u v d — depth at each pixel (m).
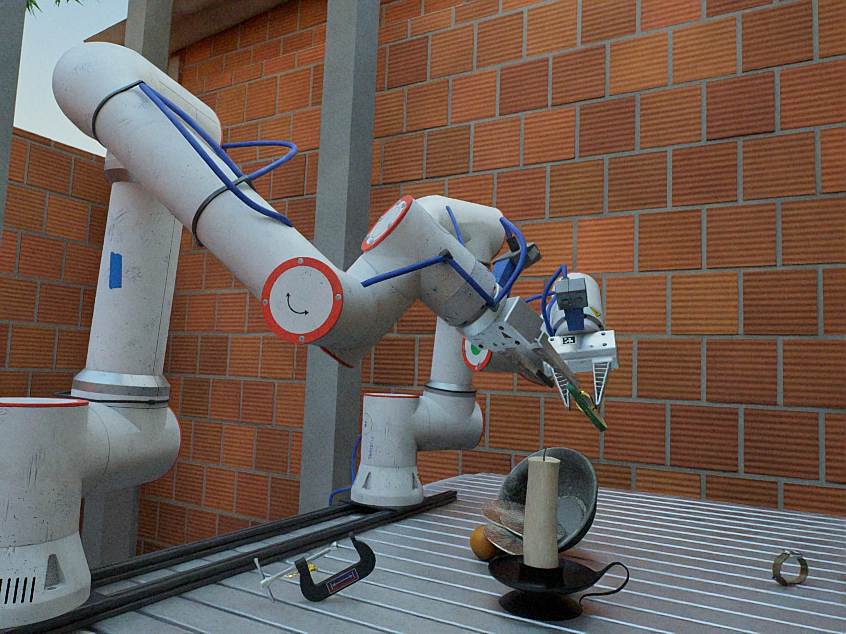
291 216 2.818
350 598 0.792
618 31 2.154
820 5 1.853
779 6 1.907
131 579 0.823
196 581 0.797
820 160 1.819
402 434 1.247
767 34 1.916
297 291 0.570
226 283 2.986
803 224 1.822
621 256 2.075
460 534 1.122
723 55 1.976
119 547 2.787
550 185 2.222
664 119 2.049
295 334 0.566
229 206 0.604
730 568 0.977
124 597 0.706
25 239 2.786
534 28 2.313
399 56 2.604
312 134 2.800
